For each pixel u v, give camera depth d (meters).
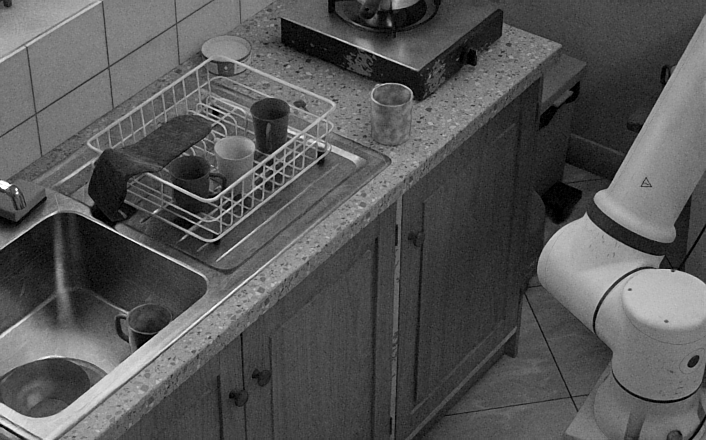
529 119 3.551
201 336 2.749
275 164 3.099
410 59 3.276
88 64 3.154
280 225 2.989
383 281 3.261
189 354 2.714
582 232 2.897
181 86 3.332
